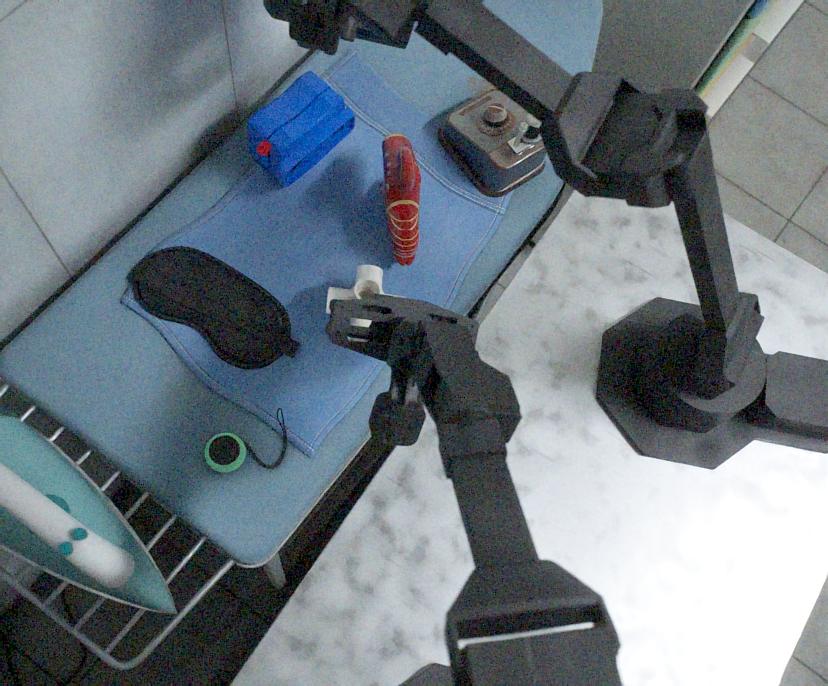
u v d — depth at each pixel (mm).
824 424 997
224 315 1013
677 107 708
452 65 1185
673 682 939
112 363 997
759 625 970
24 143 825
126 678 1662
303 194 1093
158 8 864
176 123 1026
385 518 958
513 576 559
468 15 692
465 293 1078
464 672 516
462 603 544
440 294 1070
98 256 1074
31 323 1004
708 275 805
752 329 928
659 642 951
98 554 826
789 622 975
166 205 1068
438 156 1134
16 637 1664
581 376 1040
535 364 1038
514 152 1058
